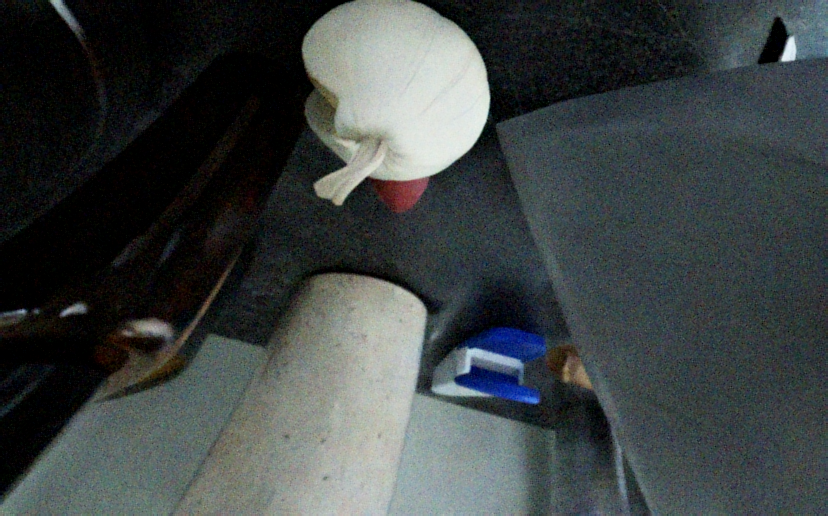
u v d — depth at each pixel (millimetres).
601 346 55
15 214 170
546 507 357
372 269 222
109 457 203
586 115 52
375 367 191
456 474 312
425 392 319
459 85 130
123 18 125
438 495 295
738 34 173
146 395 215
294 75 155
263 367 183
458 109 130
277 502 150
